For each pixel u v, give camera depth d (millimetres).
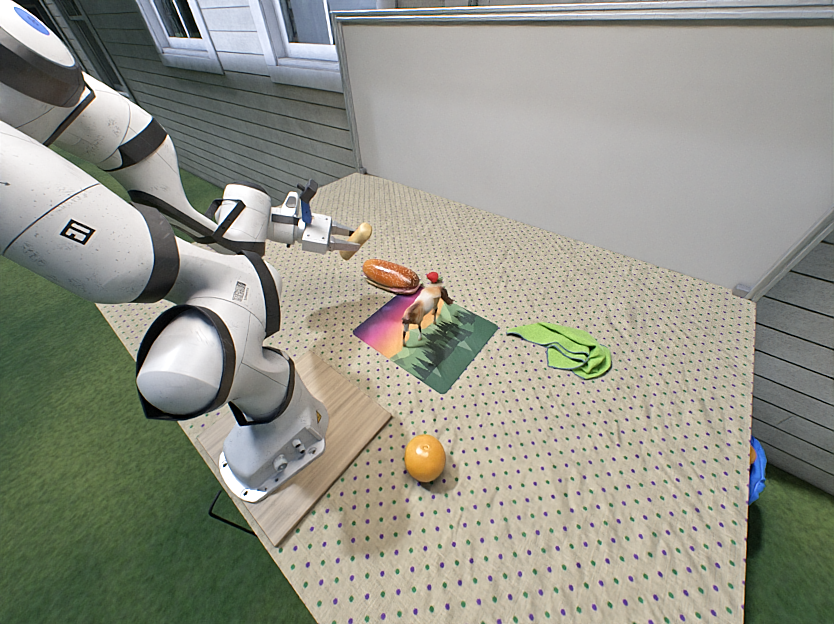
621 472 600
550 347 812
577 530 536
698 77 764
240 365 383
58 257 291
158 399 332
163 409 344
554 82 952
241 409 506
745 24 678
